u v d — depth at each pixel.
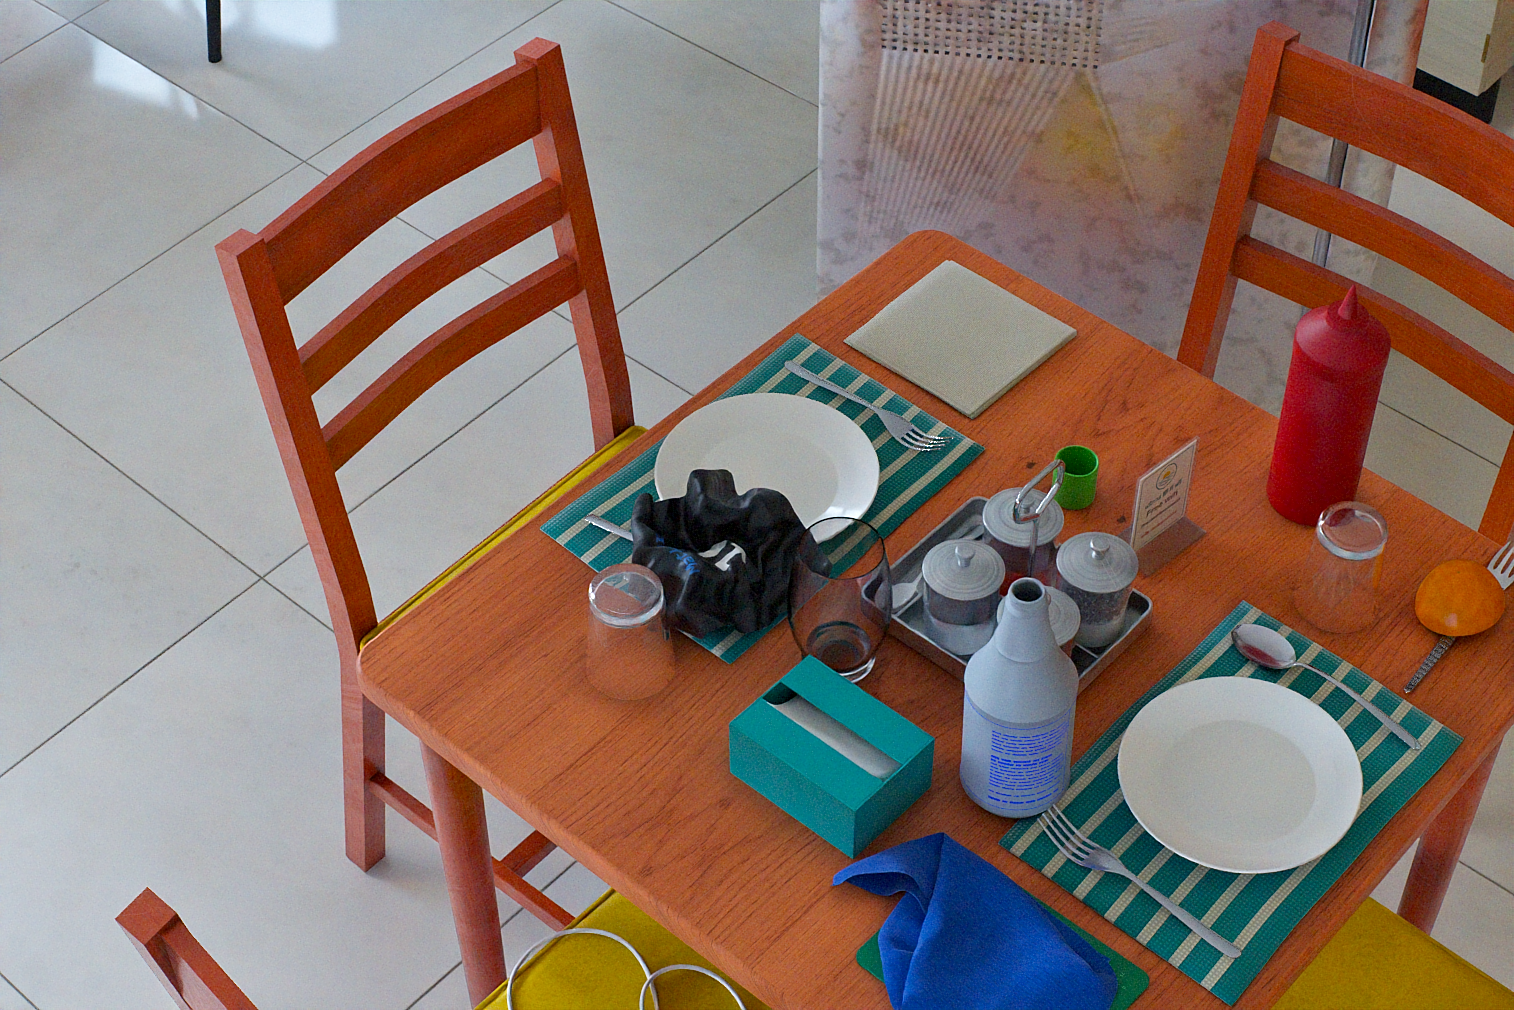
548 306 2.464
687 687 1.971
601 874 1.864
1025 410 2.190
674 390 3.305
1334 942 2.142
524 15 3.919
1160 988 1.769
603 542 2.077
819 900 1.827
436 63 3.830
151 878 2.750
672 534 2.045
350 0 3.957
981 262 2.331
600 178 3.622
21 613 3.031
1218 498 2.113
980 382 2.207
